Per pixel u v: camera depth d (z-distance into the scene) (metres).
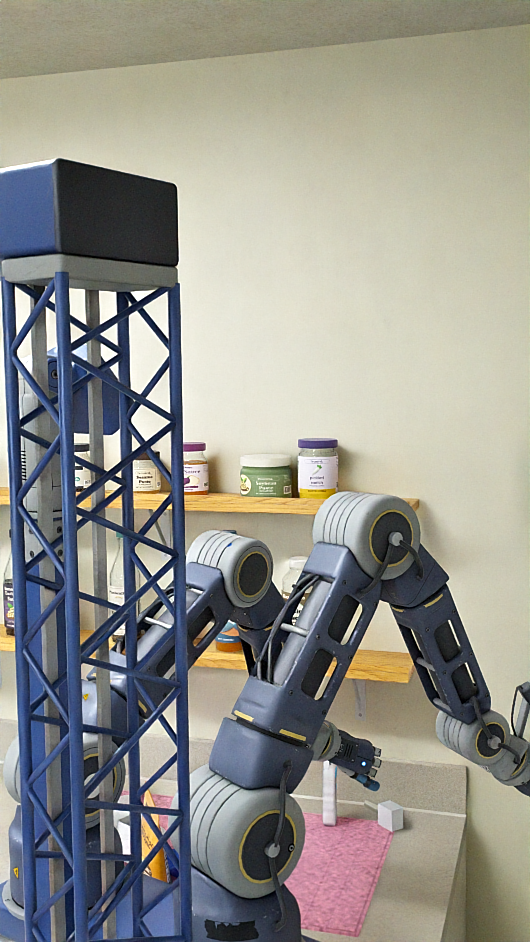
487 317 1.925
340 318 2.007
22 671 0.703
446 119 1.908
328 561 1.141
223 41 1.924
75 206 0.649
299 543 2.082
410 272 1.958
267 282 2.042
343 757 1.642
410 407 1.986
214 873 1.044
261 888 1.055
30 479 0.680
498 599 1.977
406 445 1.996
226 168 2.040
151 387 0.759
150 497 2.014
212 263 2.071
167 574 2.176
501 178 1.891
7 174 0.662
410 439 1.993
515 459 1.939
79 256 0.656
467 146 1.902
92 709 1.244
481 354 1.936
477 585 1.986
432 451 1.983
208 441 2.115
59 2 1.714
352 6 1.746
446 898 1.716
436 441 1.978
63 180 0.640
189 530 2.150
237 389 2.085
